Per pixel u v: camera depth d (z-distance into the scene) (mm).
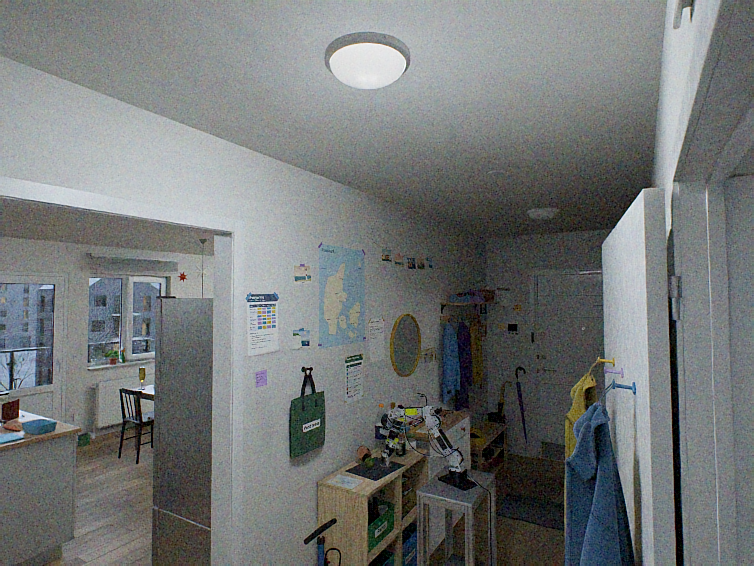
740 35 395
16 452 2938
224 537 2021
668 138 1172
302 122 1839
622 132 1966
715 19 382
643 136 2016
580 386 1555
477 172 2586
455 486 2536
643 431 992
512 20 1167
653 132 1968
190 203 1874
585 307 4868
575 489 1143
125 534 3474
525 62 1376
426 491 2486
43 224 4321
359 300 2978
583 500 1133
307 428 2394
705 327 881
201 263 7458
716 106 542
